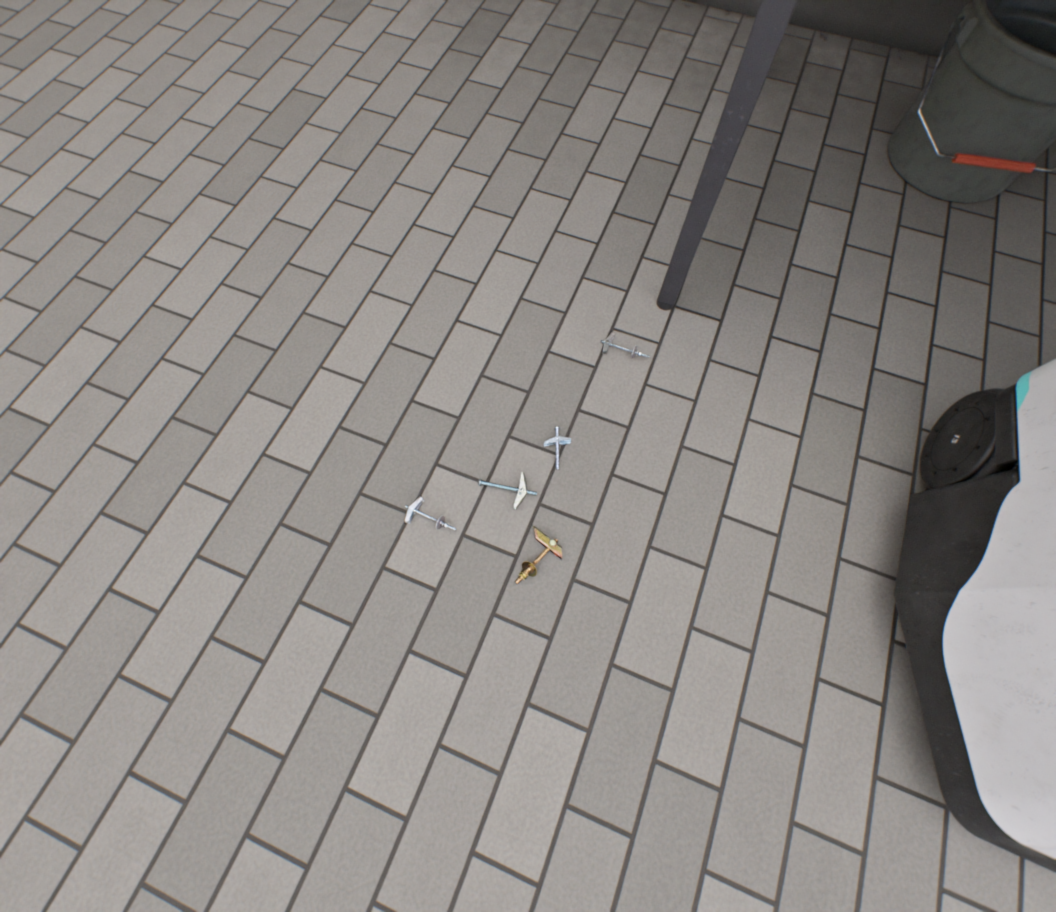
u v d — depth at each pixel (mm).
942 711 678
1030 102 939
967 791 639
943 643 681
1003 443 694
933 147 1084
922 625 717
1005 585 617
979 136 1017
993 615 625
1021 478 645
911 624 733
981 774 620
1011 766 591
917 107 1106
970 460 771
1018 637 597
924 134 1090
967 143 1037
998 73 930
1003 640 612
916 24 1303
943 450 843
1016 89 927
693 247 874
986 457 746
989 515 675
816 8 1349
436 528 852
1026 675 586
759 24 573
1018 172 1081
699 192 780
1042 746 564
